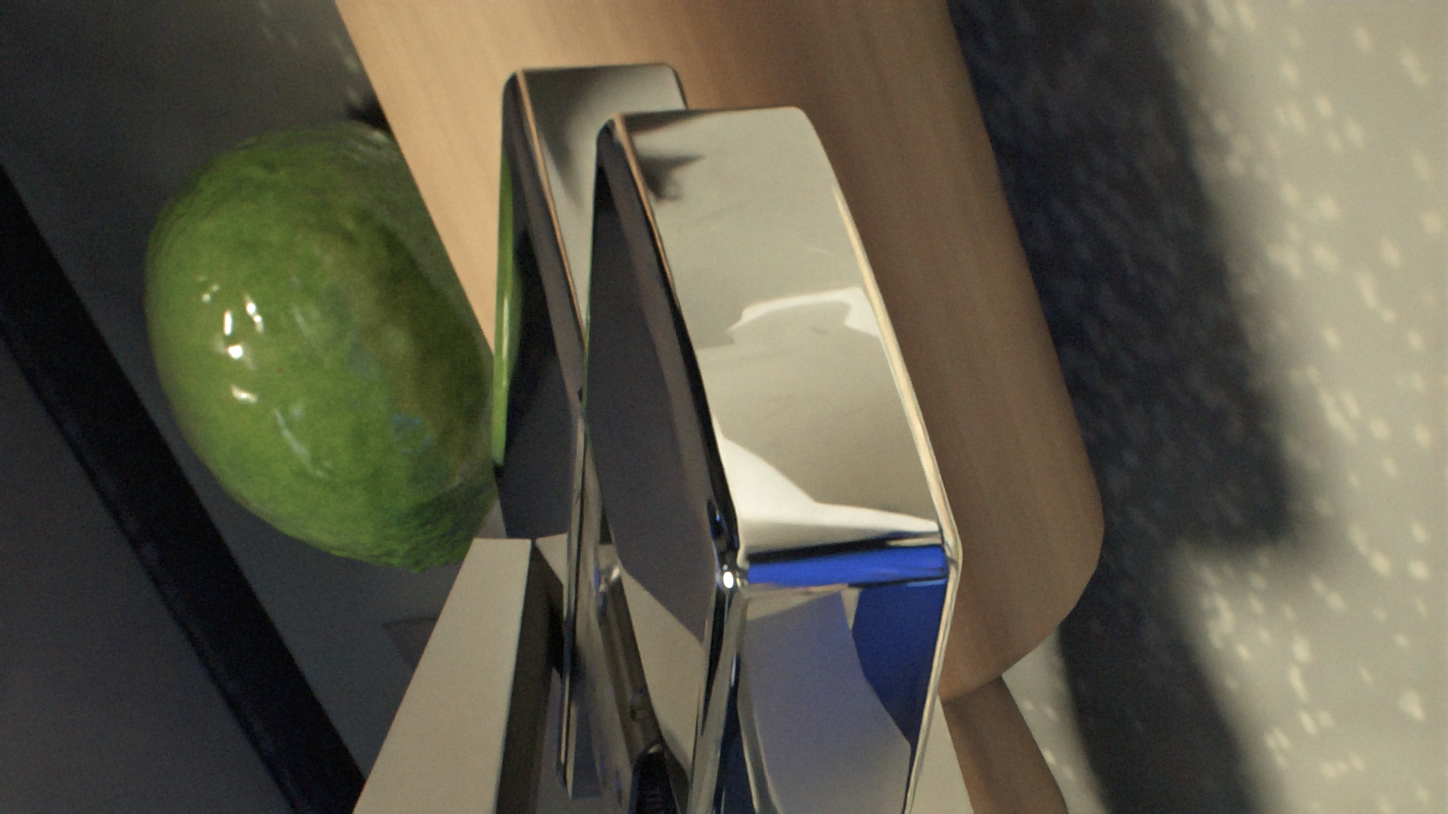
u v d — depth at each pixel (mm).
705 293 148
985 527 315
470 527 383
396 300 354
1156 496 354
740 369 145
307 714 513
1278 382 332
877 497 141
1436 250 309
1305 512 343
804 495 140
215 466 369
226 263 352
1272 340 328
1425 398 323
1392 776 366
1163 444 348
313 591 464
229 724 499
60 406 468
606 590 182
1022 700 393
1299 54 301
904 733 149
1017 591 321
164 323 359
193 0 383
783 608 139
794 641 141
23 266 461
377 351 355
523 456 204
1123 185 324
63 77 408
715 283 149
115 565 478
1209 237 323
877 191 291
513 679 191
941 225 299
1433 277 311
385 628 460
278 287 351
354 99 380
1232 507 349
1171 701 377
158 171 411
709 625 141
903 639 143
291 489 365
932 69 295
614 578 182
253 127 394
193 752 493
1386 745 363
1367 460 333
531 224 189
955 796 181
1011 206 335
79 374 470
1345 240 314
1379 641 351
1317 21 297
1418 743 360
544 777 461
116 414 477
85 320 471
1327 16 296
